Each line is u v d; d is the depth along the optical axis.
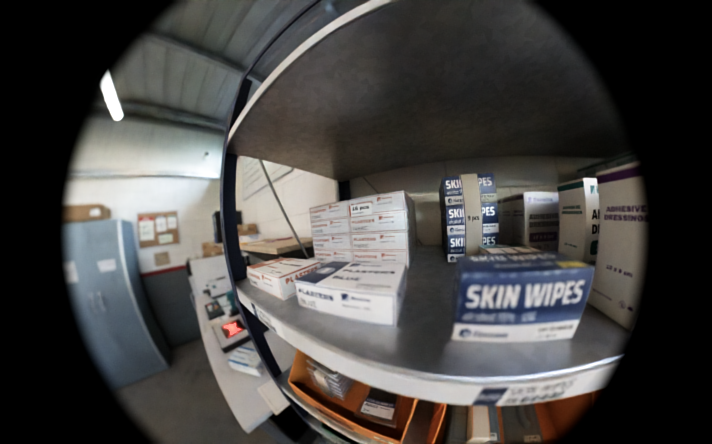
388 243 0.260
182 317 1.045
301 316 0.133
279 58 0.817
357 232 0.290
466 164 0.379
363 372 0.076
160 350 0.507
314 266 0.224
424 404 0.166
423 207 0.474
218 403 0.462
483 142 0.240
